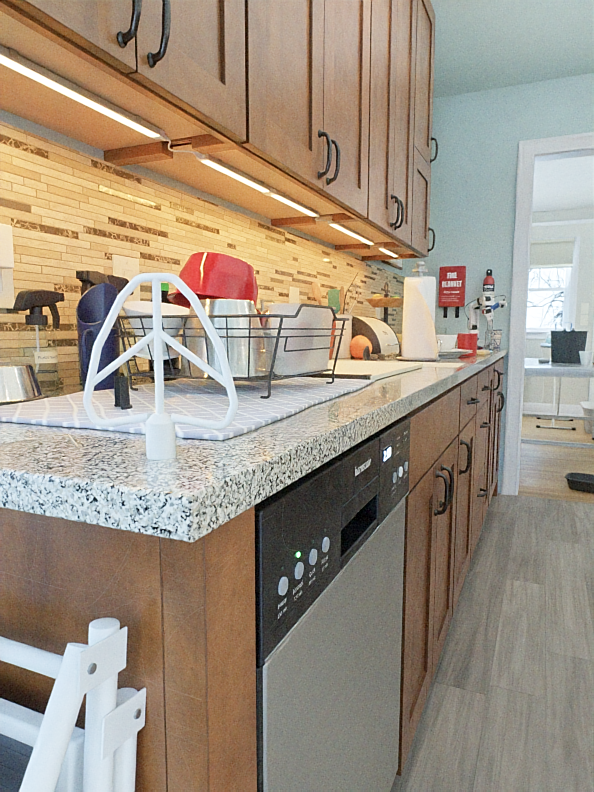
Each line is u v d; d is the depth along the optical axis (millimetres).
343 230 1951
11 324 950
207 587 420
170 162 1211
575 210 6493
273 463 466
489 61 2942
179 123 982
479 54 2867
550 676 1648
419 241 2411
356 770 825
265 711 527
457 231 3442
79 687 385
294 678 585
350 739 787
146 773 463
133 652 454
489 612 2021
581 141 3112
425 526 1293
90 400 466
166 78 801
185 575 423
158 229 1295
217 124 935
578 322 6607
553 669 1682
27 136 961
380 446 843
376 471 830
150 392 921
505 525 2925
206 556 417
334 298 2222
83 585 468
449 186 3432
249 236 1688
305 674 613
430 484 1282
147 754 460
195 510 363
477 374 2105
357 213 1644
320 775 677
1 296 923
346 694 758
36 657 444
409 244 2242
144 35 755
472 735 1407
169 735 448
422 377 1267
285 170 1204
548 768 1301
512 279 3327
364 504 780
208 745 434
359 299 2709
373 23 1670
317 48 1294
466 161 3377
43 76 772
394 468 930
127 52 727
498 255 3362
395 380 1189
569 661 1723
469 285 3448
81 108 917
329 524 651
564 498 3399
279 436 559
